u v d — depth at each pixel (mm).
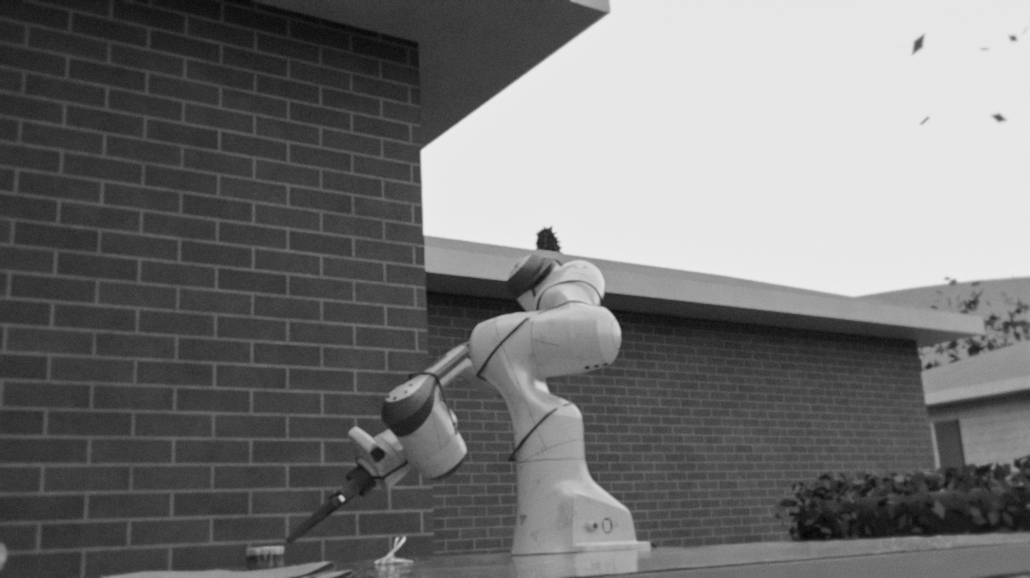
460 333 6610
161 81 2806
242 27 2982
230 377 2717
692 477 7413
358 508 2829
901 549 704
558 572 603
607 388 7173
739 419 7813
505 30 3274
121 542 2474
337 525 2784
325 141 3044
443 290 6549
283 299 2852
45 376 2467
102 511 2467
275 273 2858
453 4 3100
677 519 7243
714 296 7365
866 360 8822
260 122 2942
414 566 1069
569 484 1560
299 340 2850
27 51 2625
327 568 713
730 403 7800
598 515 1570
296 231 2923
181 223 2743
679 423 7467
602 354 1593
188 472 2600
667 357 7555
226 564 2598
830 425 8369
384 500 2878
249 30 2992
